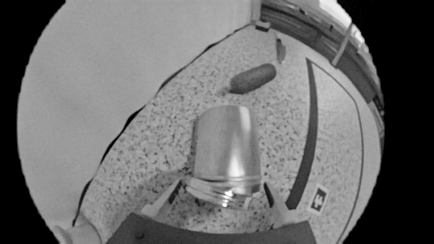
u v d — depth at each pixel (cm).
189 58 29.5
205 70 28.3
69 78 8.1
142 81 21.0
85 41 7.6
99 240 9.2
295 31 48.2
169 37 21.0
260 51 31.8
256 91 23.8
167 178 17.7
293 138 18.1
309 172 14.5
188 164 18.5
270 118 20.5
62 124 9.8
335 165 13.1
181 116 22.7
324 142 16.2
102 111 16.7
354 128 14.6
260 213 13.4
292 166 15.9
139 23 13.6
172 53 24.8
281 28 55.4
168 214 14.8
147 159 19.4
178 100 24.6
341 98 20.4
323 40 34.2
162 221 7.2
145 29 15.5
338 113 18.3
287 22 46.5
